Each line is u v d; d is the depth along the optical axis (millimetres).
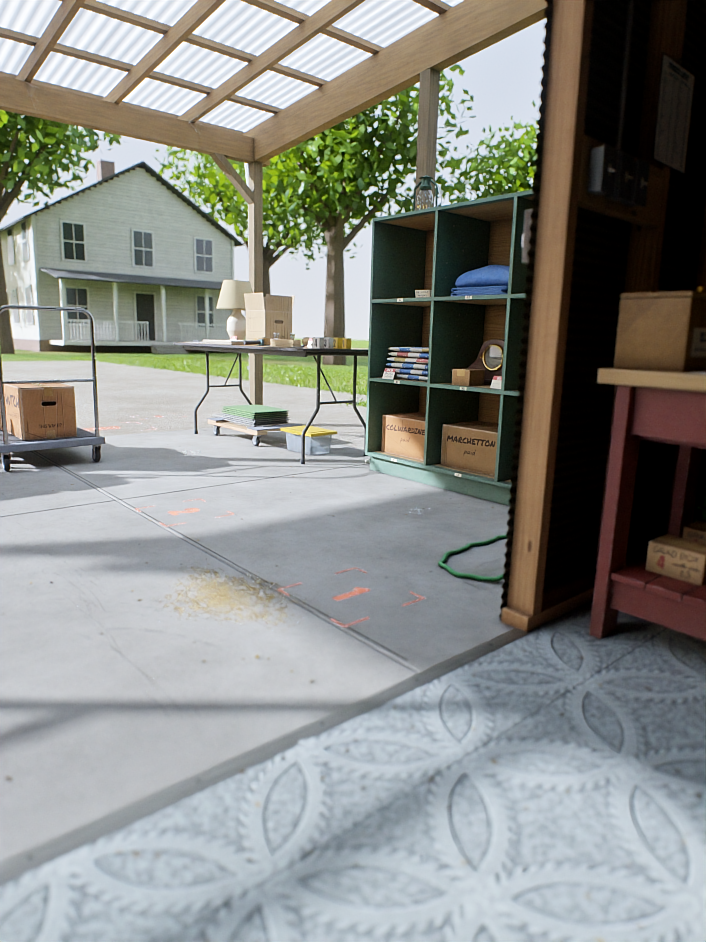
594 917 890
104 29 3826
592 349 1925
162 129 4795
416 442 3680
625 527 1728
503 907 905
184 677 1503
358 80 4273
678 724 1361
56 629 1724
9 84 4091
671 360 1529
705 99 2140
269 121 5145
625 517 1717
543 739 1302
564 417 1897
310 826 1051
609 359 2003
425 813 1088
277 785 1147
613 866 981
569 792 1147
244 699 1420
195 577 2127
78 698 1401
